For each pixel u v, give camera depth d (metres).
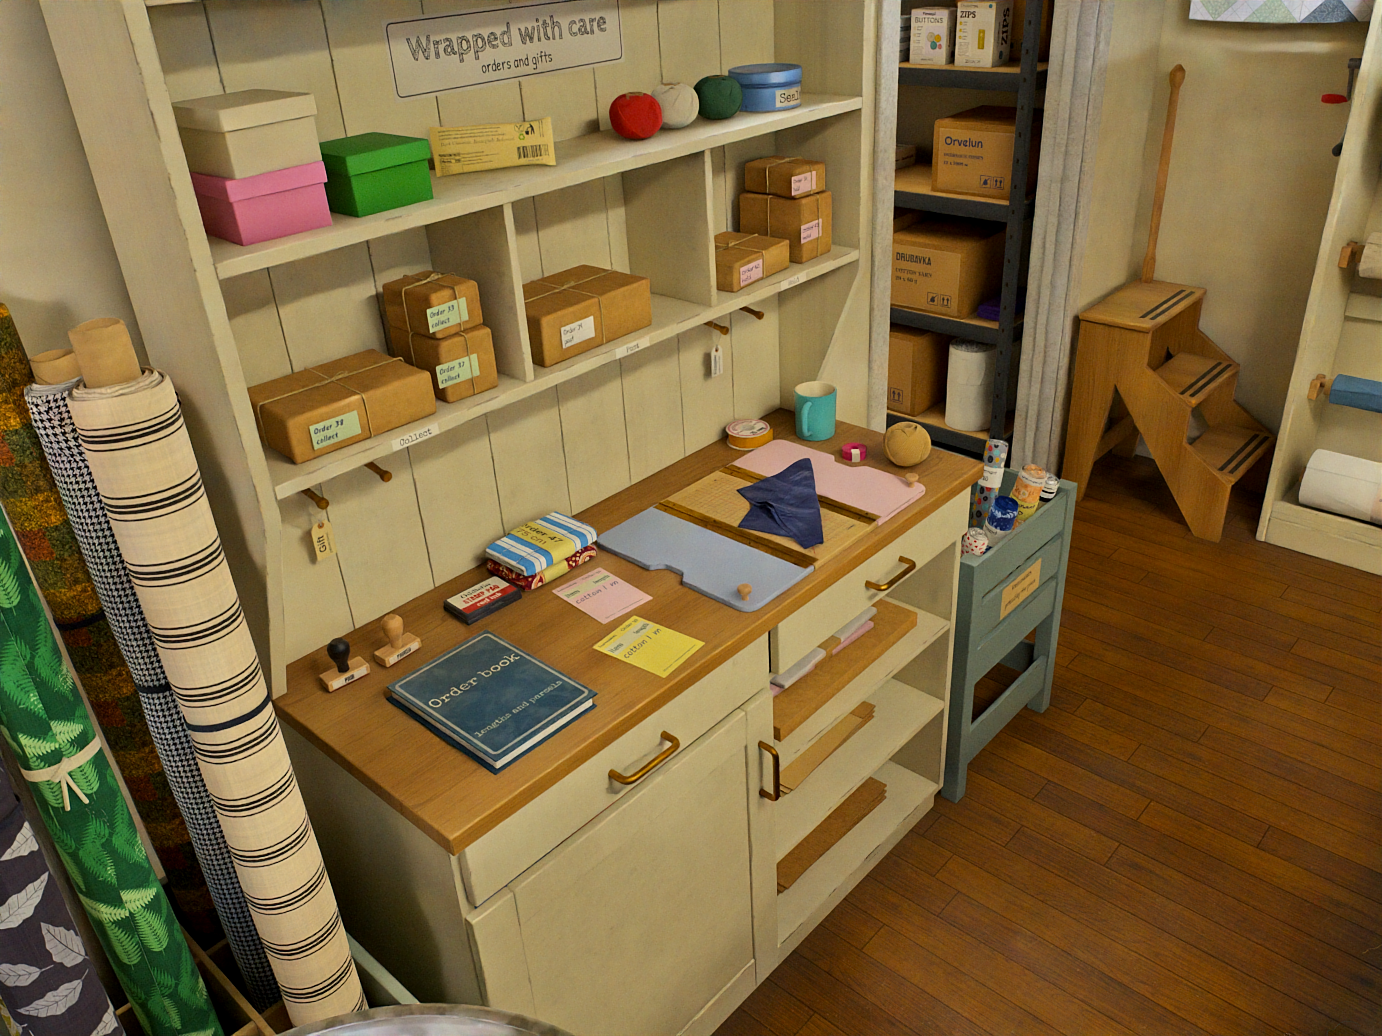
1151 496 3.627
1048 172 3.254
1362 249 2.987
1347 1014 1.954
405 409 1.387
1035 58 3.174
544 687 1.462
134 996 1.337
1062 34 3.073
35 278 1.273
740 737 1.685
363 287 1.485
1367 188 3.021
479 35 1.503
